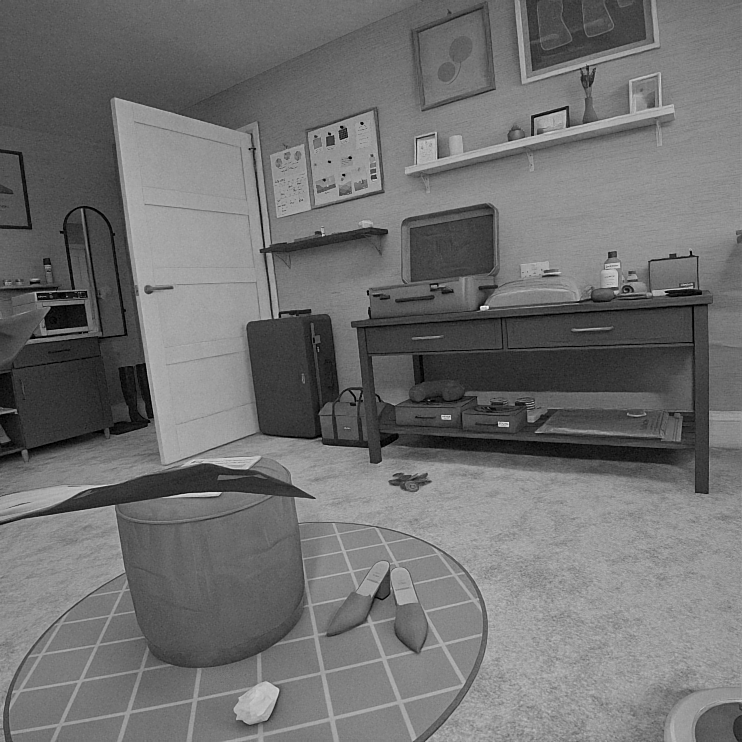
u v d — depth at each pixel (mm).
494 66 2550
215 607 1134
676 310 1780
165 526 1106
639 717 901
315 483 2390
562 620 1214
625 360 2454
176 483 255
